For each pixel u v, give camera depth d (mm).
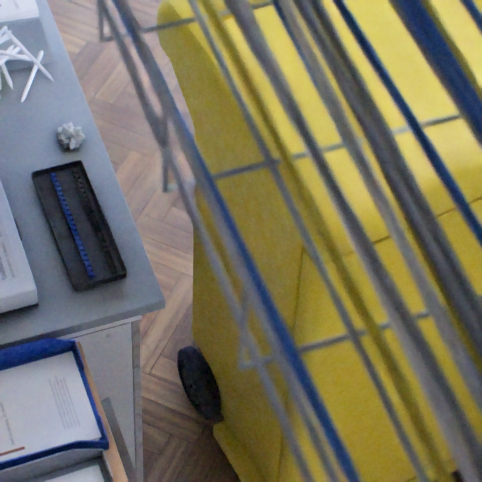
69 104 3327
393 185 629
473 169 2764
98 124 4510
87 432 2831
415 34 693
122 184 4363
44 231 3095
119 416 3302
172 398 3906
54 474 2777
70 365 2925
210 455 3803
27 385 2892
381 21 2958
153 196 4340
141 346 4005
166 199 4335
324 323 2888
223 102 2858
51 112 3309
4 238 2995
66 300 2986
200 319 3653
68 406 2866
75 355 2947
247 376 3468
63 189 3166
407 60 2888
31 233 3090
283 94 654
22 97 3324
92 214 3108
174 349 4004
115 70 4658
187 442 3823
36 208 3133
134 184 4366
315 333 2902
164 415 3872
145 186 4363
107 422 2858
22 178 3184
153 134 4494
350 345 3009
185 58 2966
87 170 3206
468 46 2920
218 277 586
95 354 3075
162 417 3867
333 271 2763
